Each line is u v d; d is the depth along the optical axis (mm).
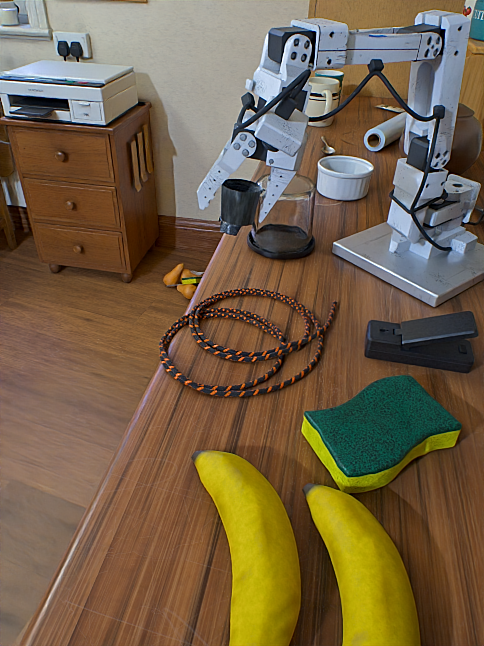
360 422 383
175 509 348
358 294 576
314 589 307
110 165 1907
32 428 1570
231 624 274
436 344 480
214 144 2204
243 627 268
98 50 2066
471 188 607
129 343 1921
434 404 400
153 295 2191
